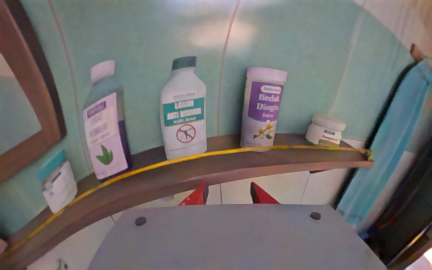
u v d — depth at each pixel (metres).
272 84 0.157
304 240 0.073
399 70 0.246
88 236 0.203
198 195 0.138
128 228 0.059
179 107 0.133
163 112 0.129
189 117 0.151
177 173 0.167
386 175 0.582
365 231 1.215
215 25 0.083
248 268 0.056
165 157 0.188
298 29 0.131
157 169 0.168
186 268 0.050
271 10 0.080
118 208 0.131
